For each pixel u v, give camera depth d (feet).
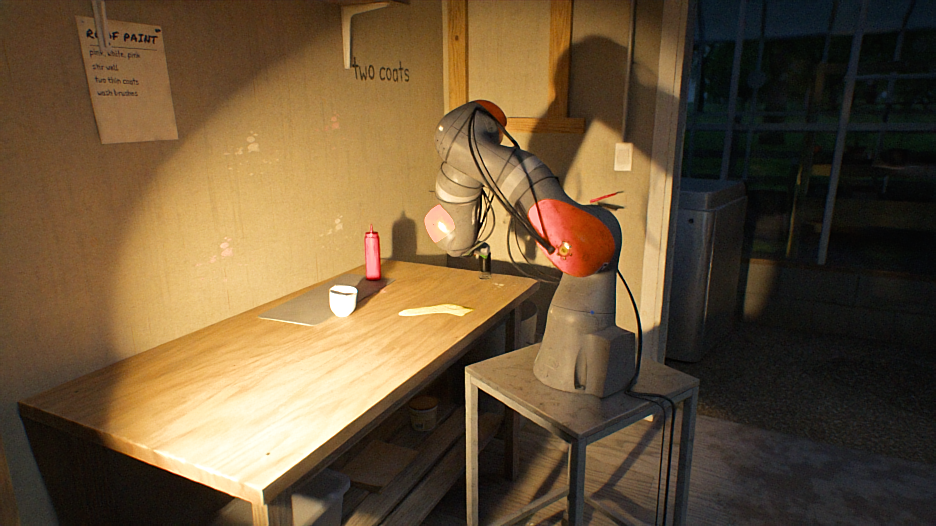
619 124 8.202
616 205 8.491
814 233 21.315
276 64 6.181
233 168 5.837
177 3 5.131
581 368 4.794
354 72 7.308
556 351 4.851
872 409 9.349
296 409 4.181
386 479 6.250
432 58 8.881
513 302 6.460
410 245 8.923
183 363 4.943
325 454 3.803
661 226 8.241
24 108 4.204
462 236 5.841
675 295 10.571
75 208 4.572
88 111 4.579
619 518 5.966
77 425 4.068
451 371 8.652
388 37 7.848
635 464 7.954
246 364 4.908
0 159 4.111
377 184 7.995
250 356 5.061
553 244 4.511
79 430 4.072
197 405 4.257
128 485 5.241
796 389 9.980
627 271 8.652
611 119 8.234
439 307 6.165
